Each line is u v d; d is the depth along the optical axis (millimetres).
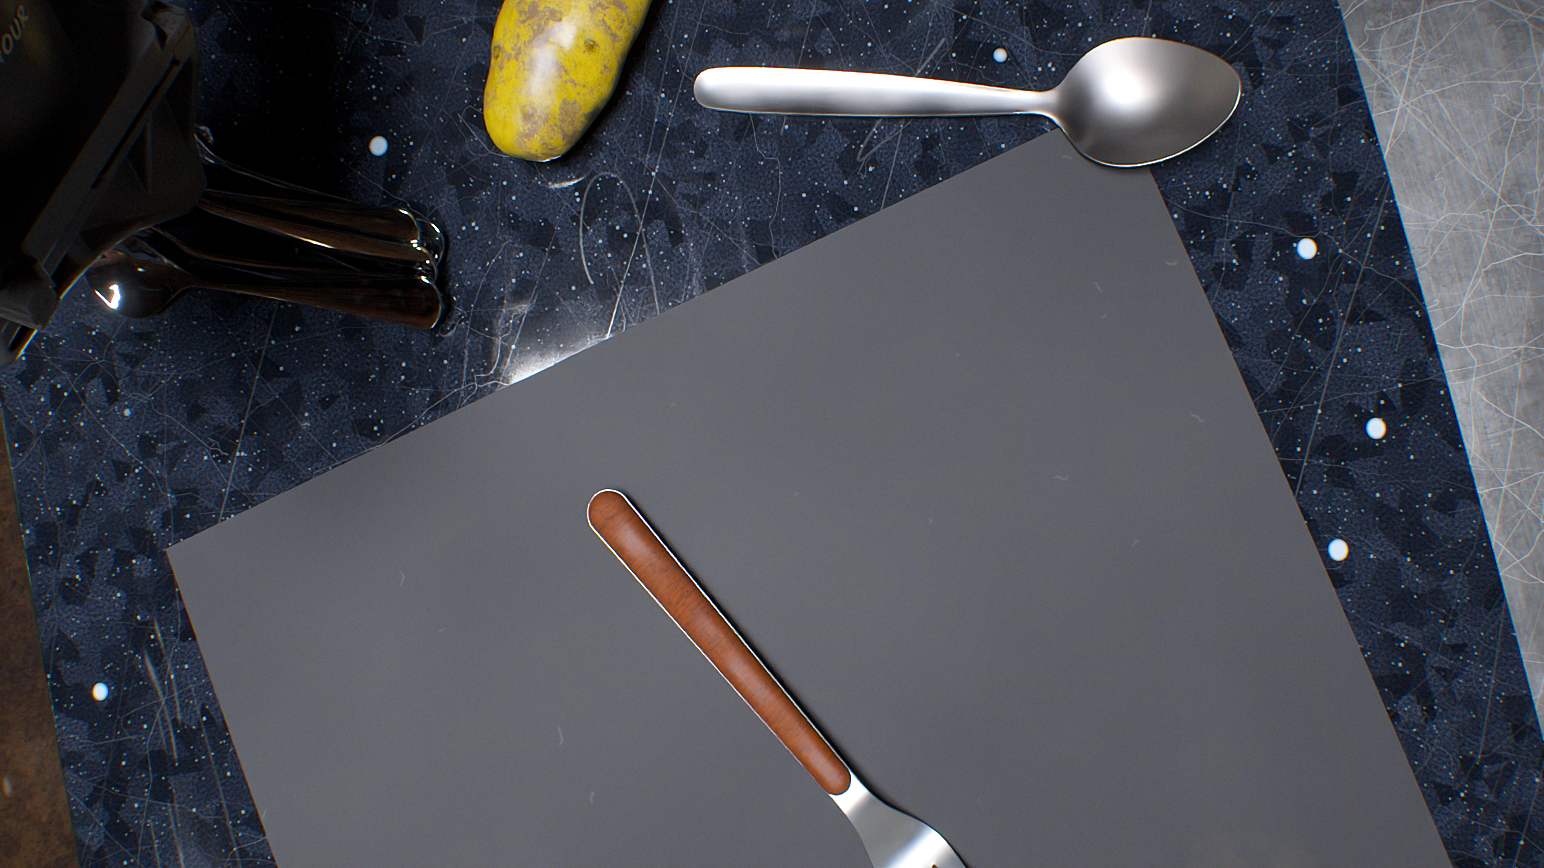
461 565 451
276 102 472
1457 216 460
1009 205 452
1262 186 450
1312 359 444
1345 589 437
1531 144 461
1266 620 435
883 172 458
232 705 451
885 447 447
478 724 446
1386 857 426
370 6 473
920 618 441
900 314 450
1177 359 444
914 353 449
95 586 460
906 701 439
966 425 446
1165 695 435
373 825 445
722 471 449
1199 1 457
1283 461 442
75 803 454
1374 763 429
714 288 457
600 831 441
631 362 454
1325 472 441
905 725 438
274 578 454
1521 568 448
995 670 438
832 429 448
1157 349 445
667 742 442
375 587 452
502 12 443
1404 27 467
